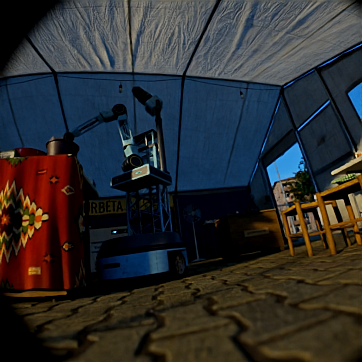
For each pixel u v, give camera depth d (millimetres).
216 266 1807
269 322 318
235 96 3859
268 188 4696
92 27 1881
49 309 665
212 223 4361
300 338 240
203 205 5149
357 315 261
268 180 4737
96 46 2254
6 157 1055
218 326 351
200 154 4479
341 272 564
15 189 911
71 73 2851
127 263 1134
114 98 3275
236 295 563
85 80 3007
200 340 293
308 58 2902
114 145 3778
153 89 3406
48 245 859
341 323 250
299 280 602
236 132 4381
